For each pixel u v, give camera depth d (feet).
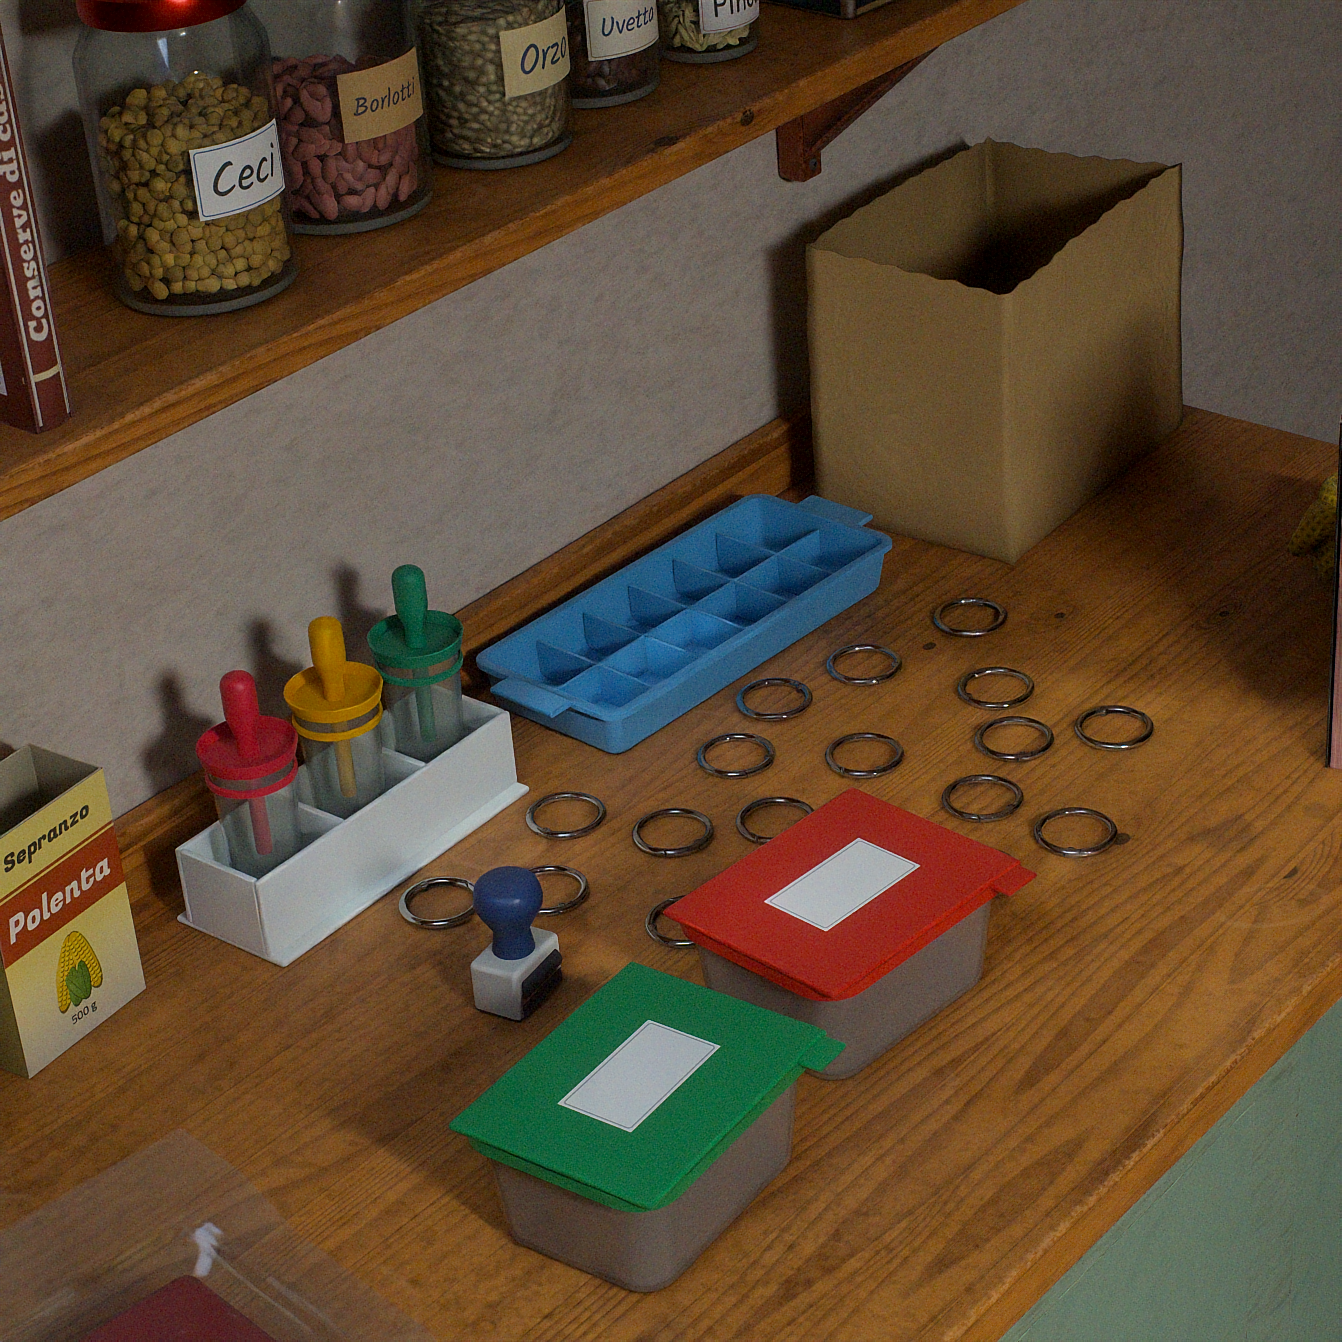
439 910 5.248
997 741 5.595
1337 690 5.355
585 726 5.643
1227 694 5.681
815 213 6.424
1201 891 5.138
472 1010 4.991
